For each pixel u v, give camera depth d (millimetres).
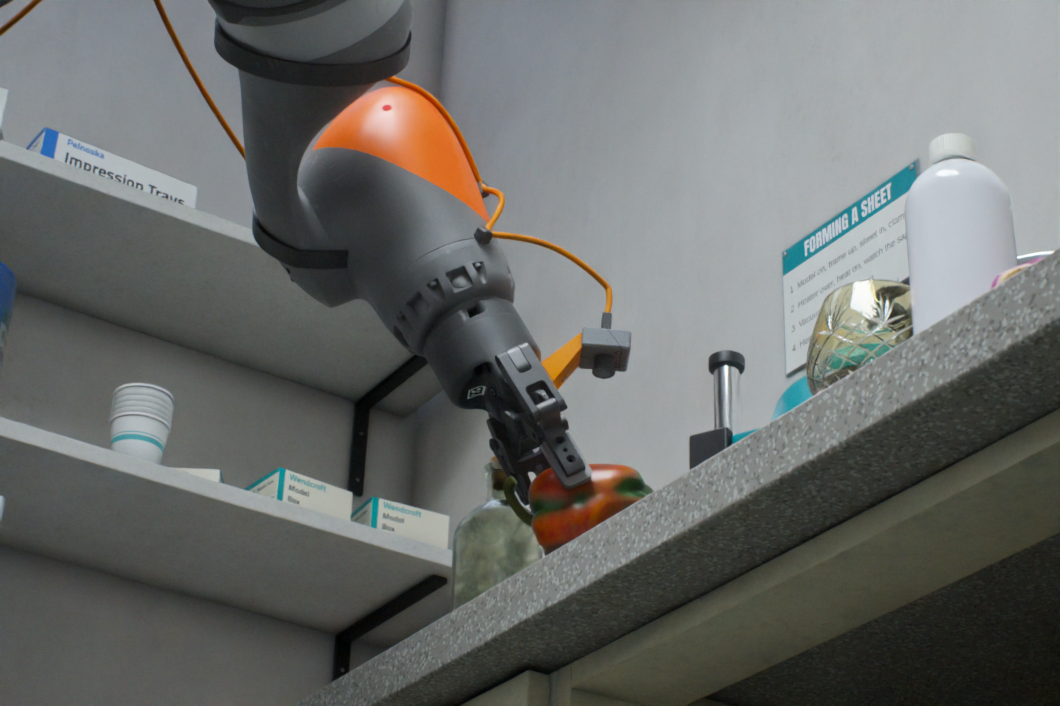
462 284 1456
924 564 1127
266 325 2581
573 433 2420
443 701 1401
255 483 2420
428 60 3096
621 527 1206
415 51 3088
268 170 1447
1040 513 1066
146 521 2303
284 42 1364
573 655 1316
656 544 1168
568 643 1298
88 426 2512
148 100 2769
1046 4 1887
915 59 2045
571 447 1385
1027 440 1013
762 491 1096
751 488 1104
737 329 2182
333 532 2313
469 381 1445
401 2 1395
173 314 2565
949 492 1053
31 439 2146
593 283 2488
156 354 2610
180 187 2483
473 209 1495
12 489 2242
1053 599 1214
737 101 2323
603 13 2686
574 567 1239
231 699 2467
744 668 1276
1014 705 1378
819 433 1065
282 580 2438
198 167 2770
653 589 1217
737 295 2202
